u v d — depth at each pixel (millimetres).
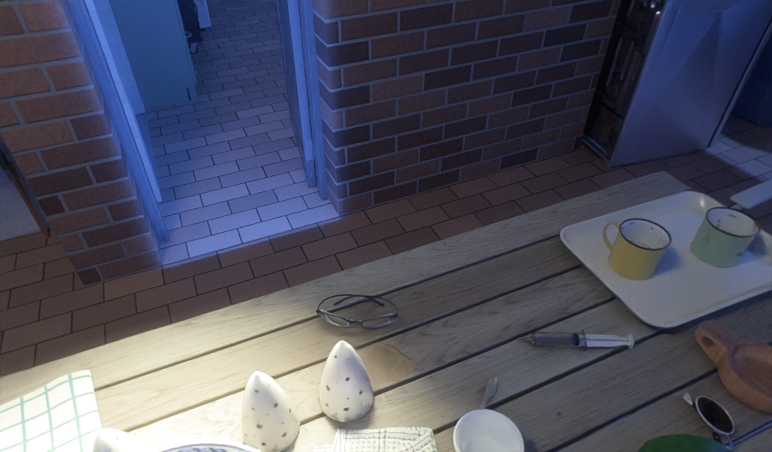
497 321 850
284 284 1947
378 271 947
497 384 757
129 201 1824
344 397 687
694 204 1068
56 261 2070
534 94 2305
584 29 2196
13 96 1484
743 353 769
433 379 766
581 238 998
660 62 2152
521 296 891
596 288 902
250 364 793
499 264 954
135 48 2887
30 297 1918
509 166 2527
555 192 2369
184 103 3161
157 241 2112
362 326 834
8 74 1447
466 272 940
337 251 2085
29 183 1648
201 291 1926
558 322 861
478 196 2356
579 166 2535
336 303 878
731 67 2270
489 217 2236
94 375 783
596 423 706
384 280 928
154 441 699
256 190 2427
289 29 2037
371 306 881
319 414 728
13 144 1560
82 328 1798
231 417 725
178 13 2871
